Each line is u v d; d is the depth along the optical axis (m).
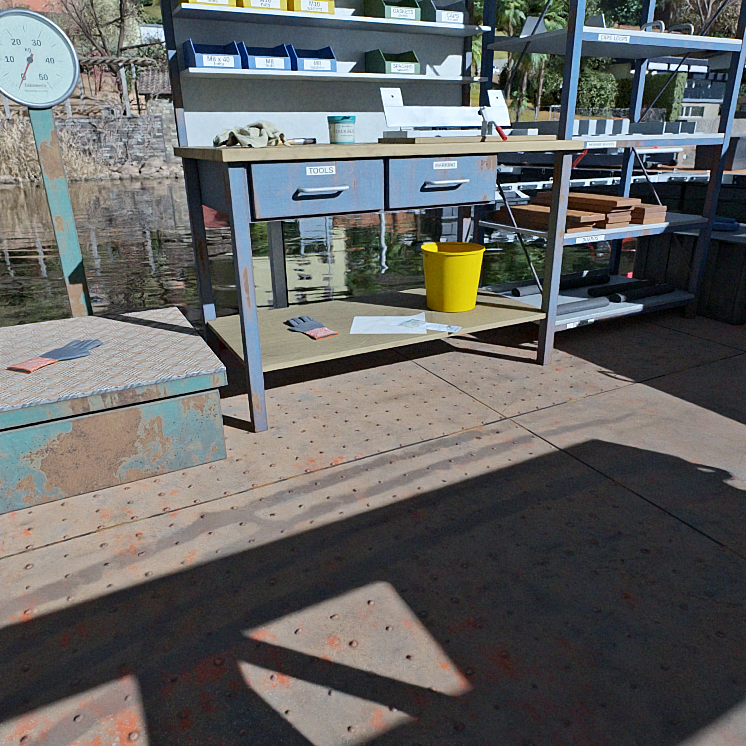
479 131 2.229
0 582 1.292
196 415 1.678
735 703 0.991
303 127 2.323
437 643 1.117
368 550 1.371
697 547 1.362
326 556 1.354
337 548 1.379
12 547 1.402
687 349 2.590
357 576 1.291
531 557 1.339
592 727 0.955
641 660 1.074
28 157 23.168
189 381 1.610
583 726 0.957
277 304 2.642
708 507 1.505
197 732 0.958
